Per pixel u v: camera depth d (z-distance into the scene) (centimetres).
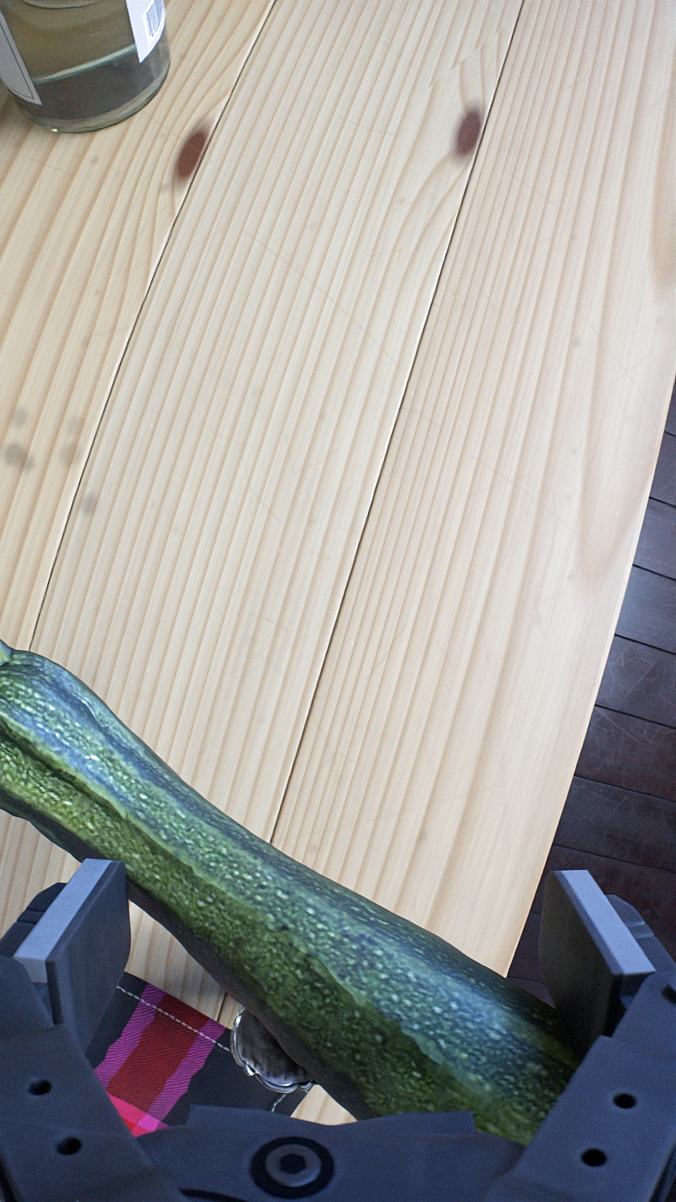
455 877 28.6
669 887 125.3
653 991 8.9
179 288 28.0
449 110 29.2
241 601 28.1
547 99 29.7
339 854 28.2
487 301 29.2
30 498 27.4
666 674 125.7
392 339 28.8
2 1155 5.3
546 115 29.6
